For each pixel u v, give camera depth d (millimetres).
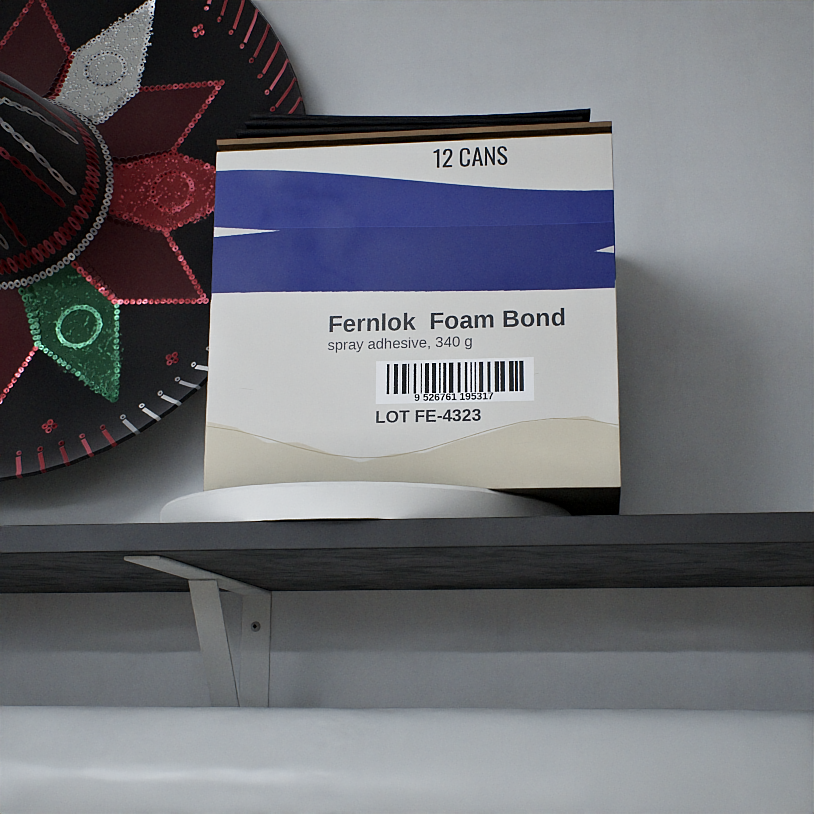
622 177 1224
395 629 1173
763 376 1166
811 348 1164
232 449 948
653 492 1161
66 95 1314
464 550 891
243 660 1186
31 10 1352
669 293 1195
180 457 1238
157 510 1231
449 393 936
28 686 1216
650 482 1163
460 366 939
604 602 1148
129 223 1264
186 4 1325
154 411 1182
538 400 927
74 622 1222
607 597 1149
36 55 1335
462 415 932
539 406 926
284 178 986
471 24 1280
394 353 947
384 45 1291
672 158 1220
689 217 1206
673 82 1235
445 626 1166
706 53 1236
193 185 1272
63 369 1229
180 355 1214
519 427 925
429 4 1292
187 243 1254
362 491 889
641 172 1222
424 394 938
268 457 943
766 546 860
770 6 1235
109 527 917
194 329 1223
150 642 1206
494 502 917
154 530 912
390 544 883
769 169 1203
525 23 1271
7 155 1150
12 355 1239
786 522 845
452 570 1015
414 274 957
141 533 913
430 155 975
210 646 1077
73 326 1241
